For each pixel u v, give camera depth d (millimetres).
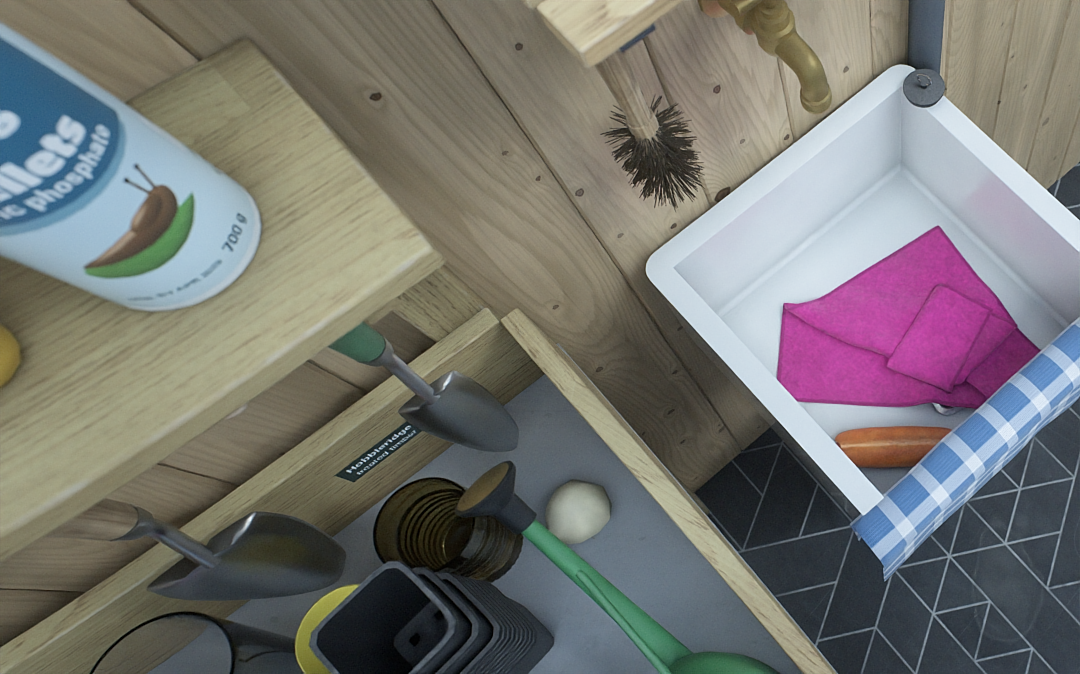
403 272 538
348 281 533
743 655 864
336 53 636
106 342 524
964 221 1246
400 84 686
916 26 1080
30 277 536
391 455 891
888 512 961
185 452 816
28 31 524
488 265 902
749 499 1878
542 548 780
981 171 1112
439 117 732
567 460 948
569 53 775
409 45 668
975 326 1195
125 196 460
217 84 573
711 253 1097
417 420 773
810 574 1830
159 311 529
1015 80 1492
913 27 1085
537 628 852
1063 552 1837
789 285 1232
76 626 777
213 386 515
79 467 503
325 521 897
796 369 1193
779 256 1229
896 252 1243
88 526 638
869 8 1040
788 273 1238
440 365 839
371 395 830
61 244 458
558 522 882
